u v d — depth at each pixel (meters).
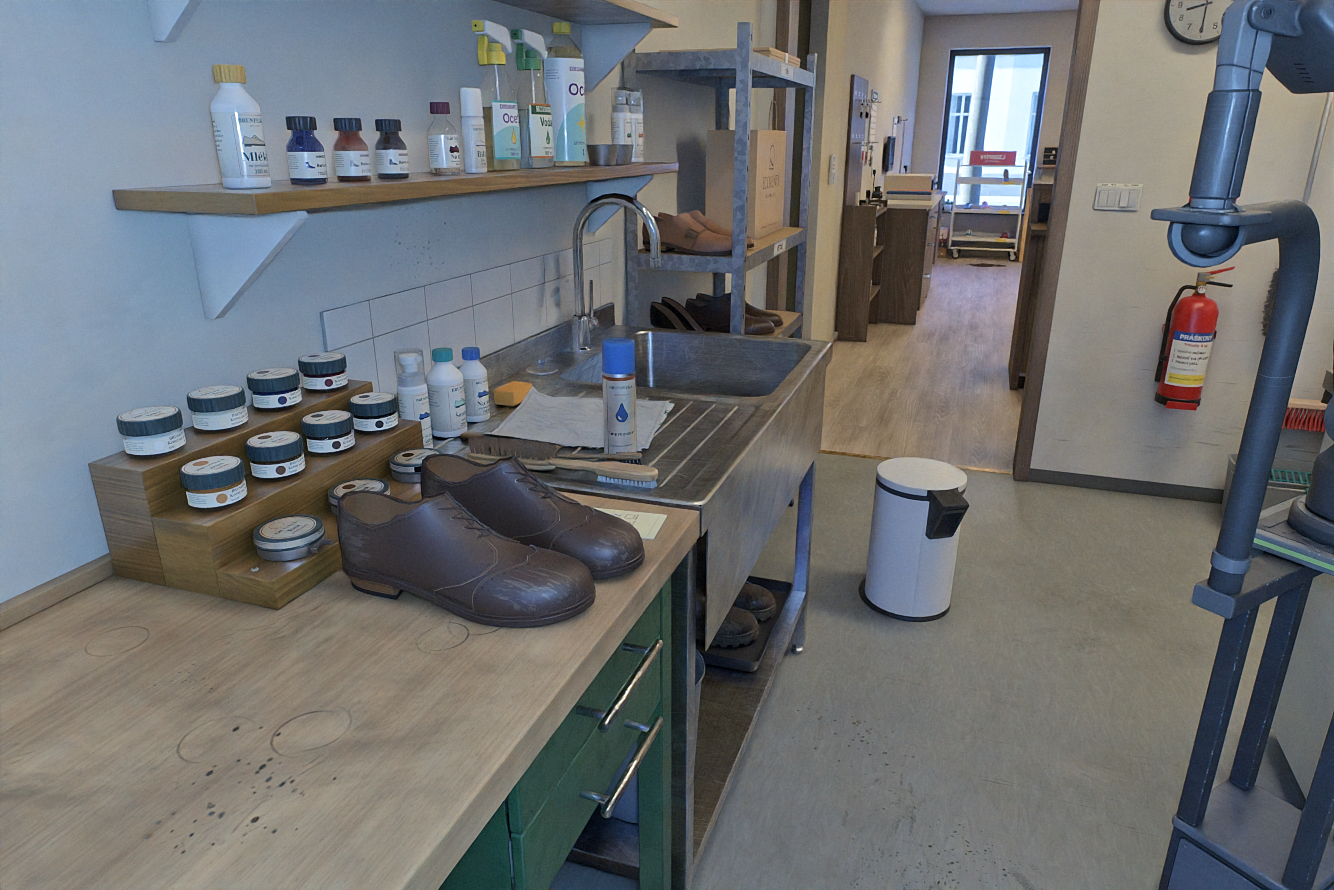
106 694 0.780
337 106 1.273
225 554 0.941
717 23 2.899
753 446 1.431
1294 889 1.087
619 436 1.320
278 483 1.026
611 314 2.286
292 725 0.740
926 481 2.464
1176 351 3.163
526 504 1.009
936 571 2.524
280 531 0.963
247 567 0.936
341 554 0.953
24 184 0.872
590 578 0.917
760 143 2.611
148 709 0.760
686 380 2.252
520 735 0.729
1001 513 3.318
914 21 9.017
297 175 1.053
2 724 0.740
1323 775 1.035
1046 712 2.166
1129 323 3.316
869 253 5.907
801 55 4.158
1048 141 10.008
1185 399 3.190
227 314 1.128
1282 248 0.812
